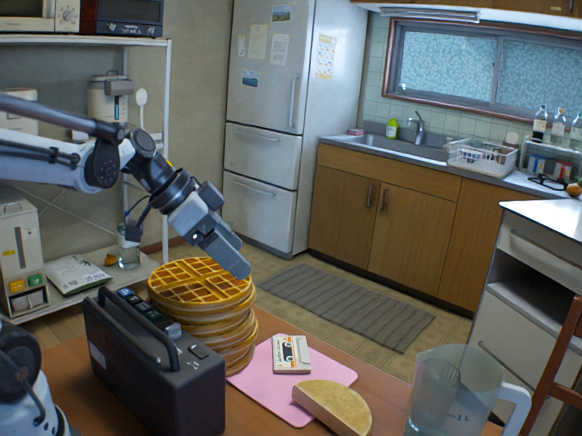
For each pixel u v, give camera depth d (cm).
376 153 233.2
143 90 191.6
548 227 106.0
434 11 225.4
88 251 229.3
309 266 268.9
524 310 116.2
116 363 56.5
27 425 35.7
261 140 265.7
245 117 270.6
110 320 55.6
